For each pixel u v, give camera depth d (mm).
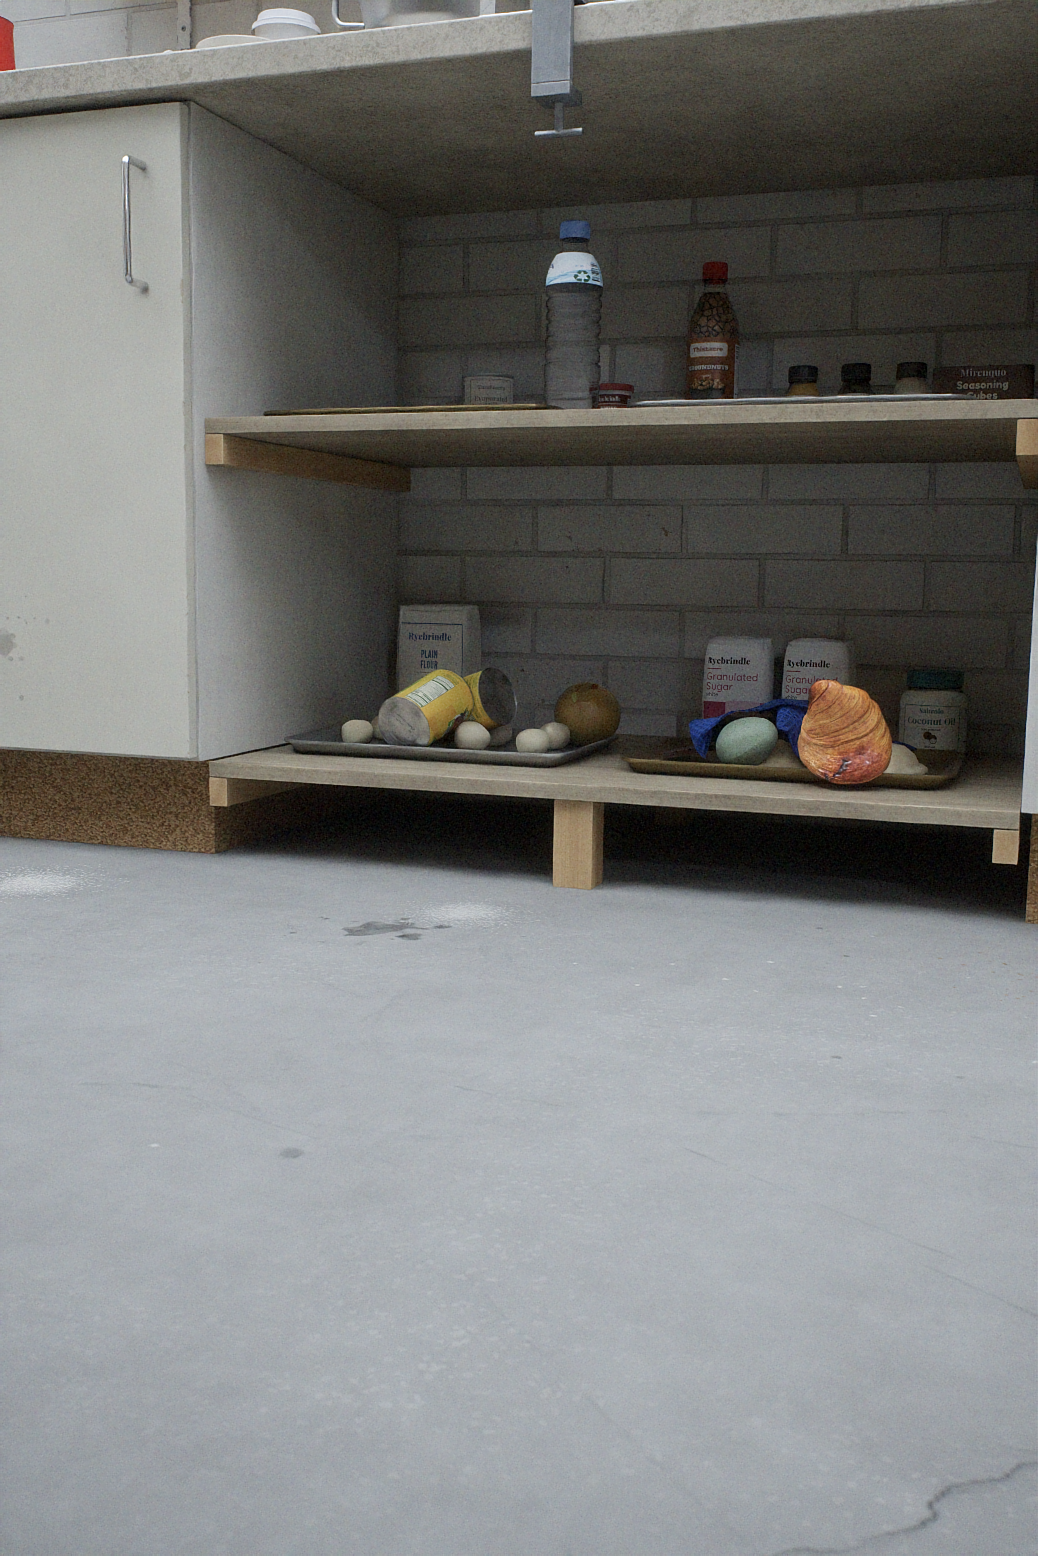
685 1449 590
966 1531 542
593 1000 1215
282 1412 612
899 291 1984
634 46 1470
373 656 2193
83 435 1730
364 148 1837
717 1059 1070
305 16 1765
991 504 1978
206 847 1822
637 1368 650
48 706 1791
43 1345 661
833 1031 1141
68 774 1875
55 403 1738
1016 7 1356
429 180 1981
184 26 2267
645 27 1445
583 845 1641
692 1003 1211
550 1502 555
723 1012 1187
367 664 2175
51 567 1766
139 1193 824
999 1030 1150
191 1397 622
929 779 1613
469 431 1648
